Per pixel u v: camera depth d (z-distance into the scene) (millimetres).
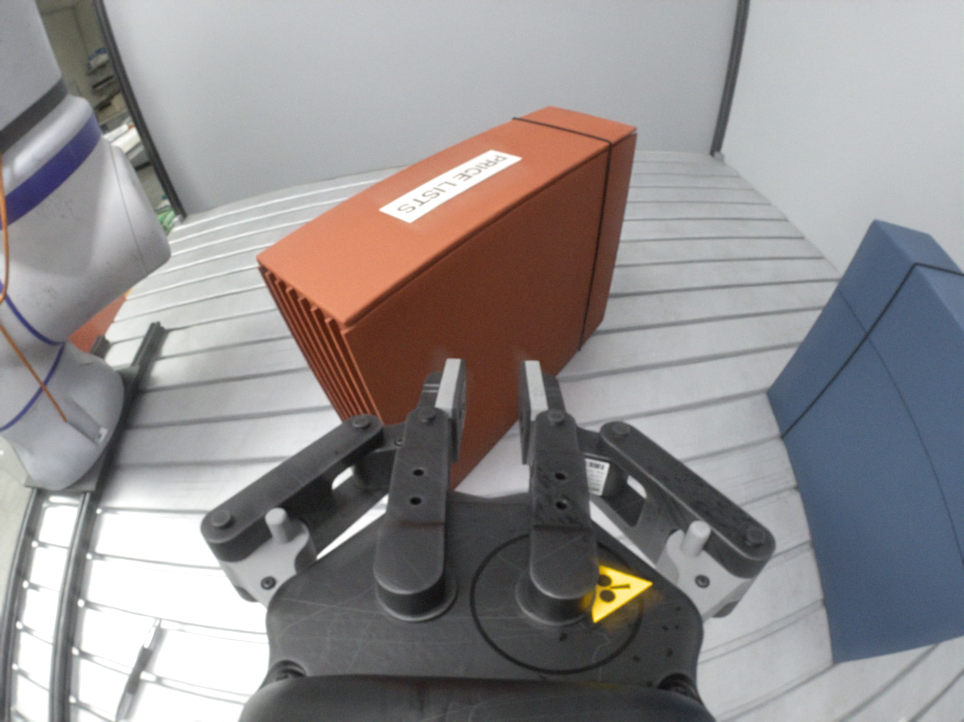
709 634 255
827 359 289
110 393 386
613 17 586
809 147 528
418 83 672
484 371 288
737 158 746
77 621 250
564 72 677
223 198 781
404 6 551
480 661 55
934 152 280
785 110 554
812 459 304
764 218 638
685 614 60
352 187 758
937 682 149
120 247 295
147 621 276
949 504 138
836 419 274
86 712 187
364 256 190
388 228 204
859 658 180
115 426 383
